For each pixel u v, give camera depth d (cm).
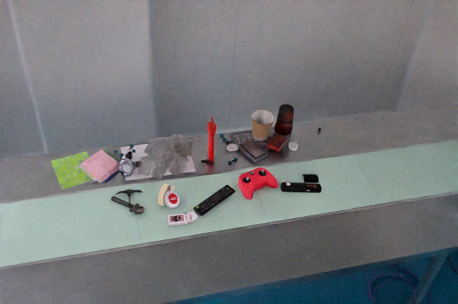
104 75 279.2
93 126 300.4
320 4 305.8
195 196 207.0
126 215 197.6
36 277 175.5
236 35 305.5
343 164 226.3
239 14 296.5
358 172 223.2
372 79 357.6
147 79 288.0
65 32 256.9
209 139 216.5
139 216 197.7
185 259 184.7
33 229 190.0
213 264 183.9
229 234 194.2
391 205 210.3
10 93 293.3
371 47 338.0
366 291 270.1
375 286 272.7
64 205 199.4
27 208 197.1
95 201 201.8
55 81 274.0
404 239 197.7
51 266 179.1
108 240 188.5
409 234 199.7
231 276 180.7
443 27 318.3
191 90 324.4
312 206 207.0
